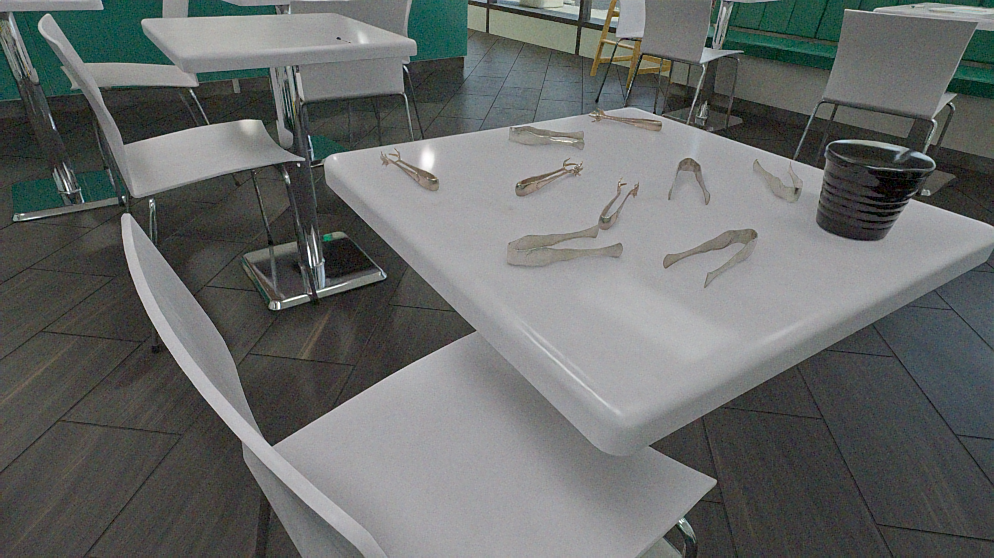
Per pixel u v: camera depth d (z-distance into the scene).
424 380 0.853
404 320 1.769
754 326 0.466
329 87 2.252
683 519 0.696
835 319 0.491
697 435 1.407
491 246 0.566
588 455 0.749
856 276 0.541
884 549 1.166
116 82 2.246
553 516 0.669
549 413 0.814
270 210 2.399
